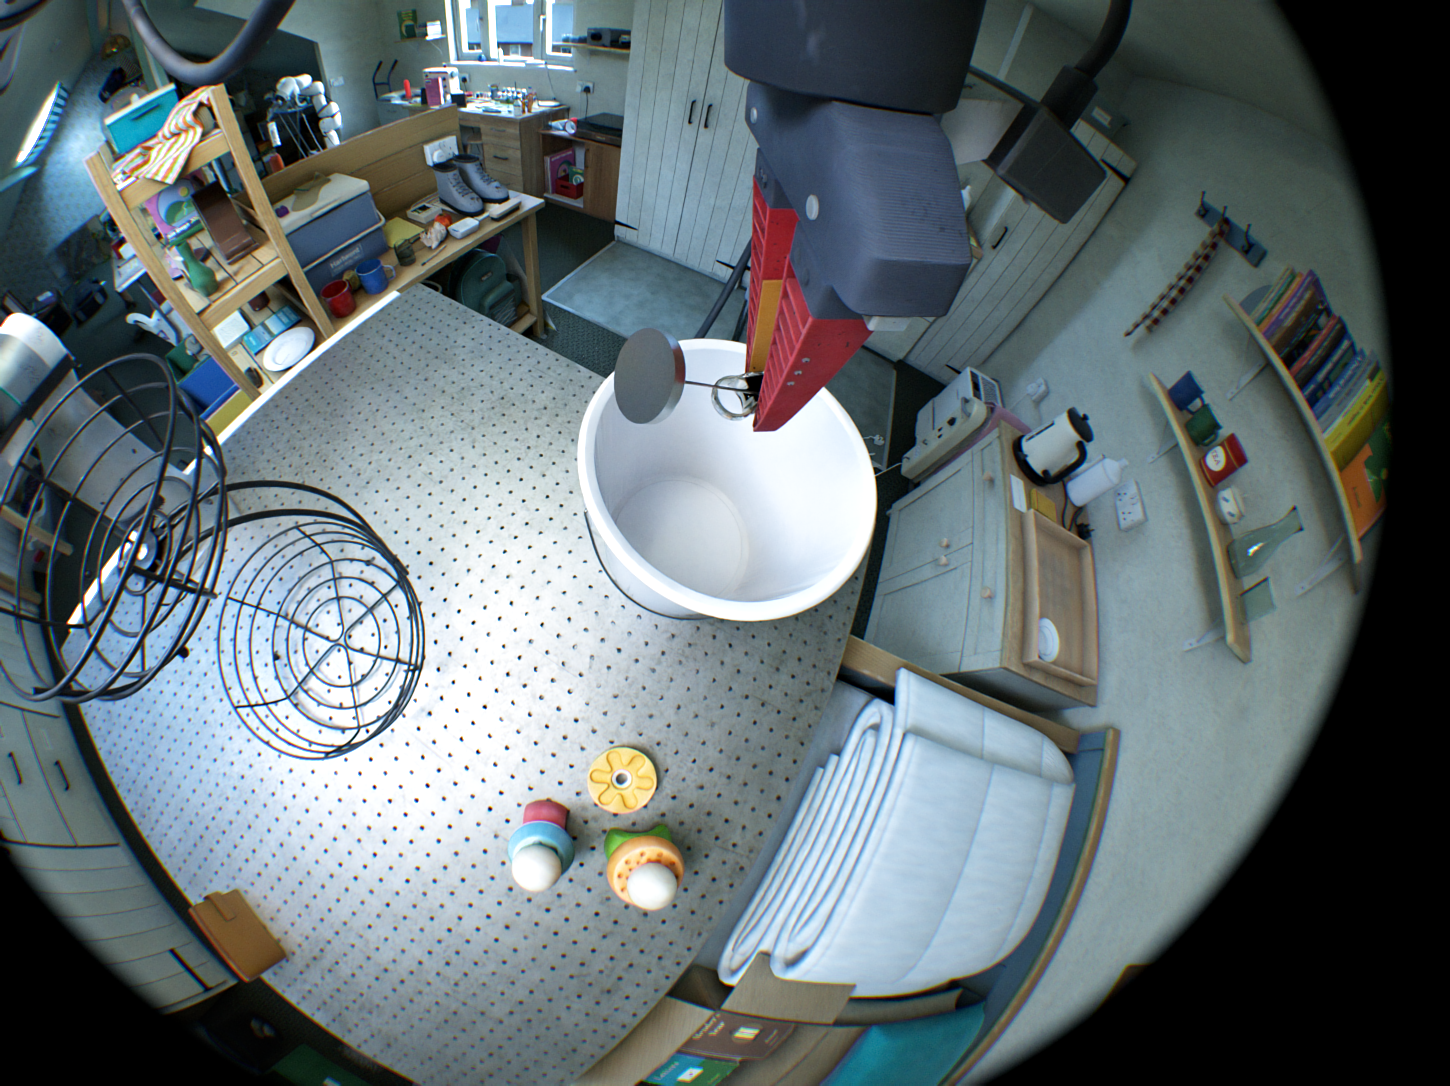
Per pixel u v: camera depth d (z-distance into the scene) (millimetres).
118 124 379
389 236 1225
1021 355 1505
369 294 1025
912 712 471
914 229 57
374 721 336
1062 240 1192
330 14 2202
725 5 64
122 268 1131
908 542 1247
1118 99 779
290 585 422
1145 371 692
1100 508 750
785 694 420
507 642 432
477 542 506
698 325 2183
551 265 2421
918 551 1154
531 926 217
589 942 210
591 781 327
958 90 54
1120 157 776
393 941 167
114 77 1407
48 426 175
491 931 205
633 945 209
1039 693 540
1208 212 384
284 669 354
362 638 404
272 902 146
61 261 1895
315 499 505
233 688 316
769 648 451
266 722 304
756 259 159
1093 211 1007
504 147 2548
